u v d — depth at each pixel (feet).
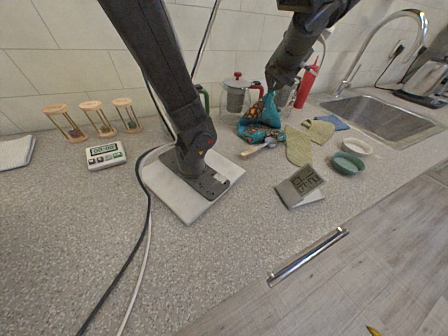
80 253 0.828
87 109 1.290
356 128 2.054
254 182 1.273
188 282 0.779
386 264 3.644
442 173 6.205
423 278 3.500
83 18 1.165
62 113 1.249
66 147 1.381
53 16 1.101
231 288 0.776
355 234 4.103
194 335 2.613
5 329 0.625
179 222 0.989
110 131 1.549
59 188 1.089
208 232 0.960
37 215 0.948
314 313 2.932
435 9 2.799
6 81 1.209
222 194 1.152
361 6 2.110
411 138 1.995
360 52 2.407
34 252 0.814
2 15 1.014
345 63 2.736
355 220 4.396
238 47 1.781
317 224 1.057
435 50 3.815
